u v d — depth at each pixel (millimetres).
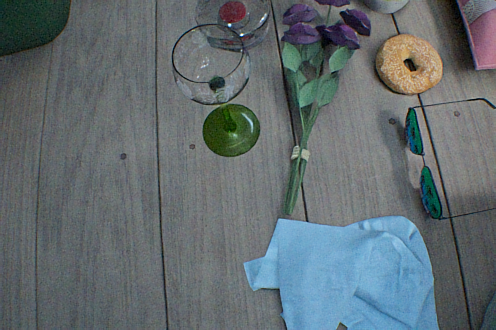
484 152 477
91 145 526
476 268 432
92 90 554
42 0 514
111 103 544
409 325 413
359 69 529
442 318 419
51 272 473
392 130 497
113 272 468
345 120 507
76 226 490
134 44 573
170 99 537
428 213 453
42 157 527
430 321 412
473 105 499
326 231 449
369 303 429
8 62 590
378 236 418
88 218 493
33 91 565
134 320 447
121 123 532
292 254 443
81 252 479
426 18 549
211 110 526
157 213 488
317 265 421
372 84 520
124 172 509
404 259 418
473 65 518
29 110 555
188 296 452
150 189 498
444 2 556
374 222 453
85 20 600
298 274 424
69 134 534
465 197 461
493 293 420
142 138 522
